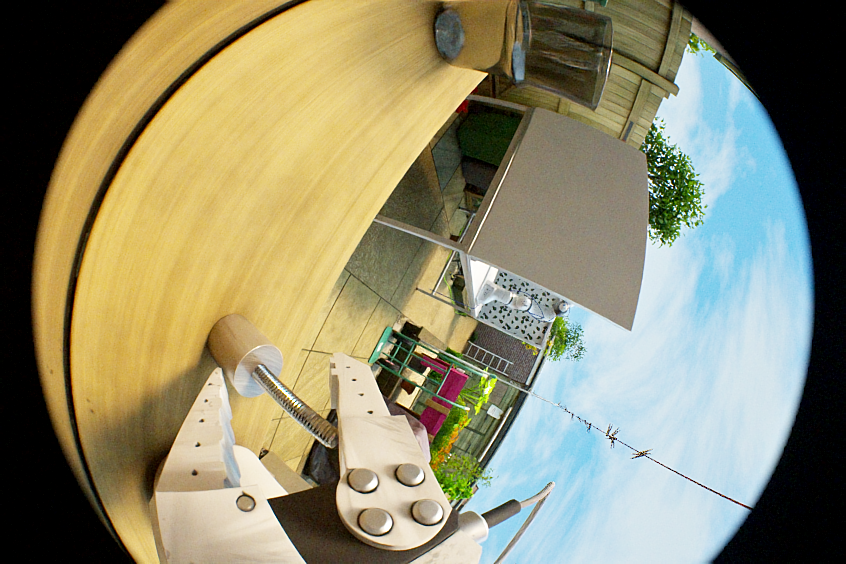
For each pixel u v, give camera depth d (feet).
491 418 21.116
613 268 2.989
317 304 0.472
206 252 0.220
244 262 0.282
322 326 5.391
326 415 7.169
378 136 0.402
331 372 0.300
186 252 0.192
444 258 11.482
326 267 0.453
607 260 3.037
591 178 3.366
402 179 5.681
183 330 0.215
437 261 10.760
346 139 0.342
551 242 3.300
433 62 0.391
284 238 0.333
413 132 0.486
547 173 3.562
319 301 0.474
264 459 4.265
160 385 0.184
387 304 8.066
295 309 0.418
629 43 1.896
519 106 4.134
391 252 6.857
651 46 1.472
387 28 0.242
